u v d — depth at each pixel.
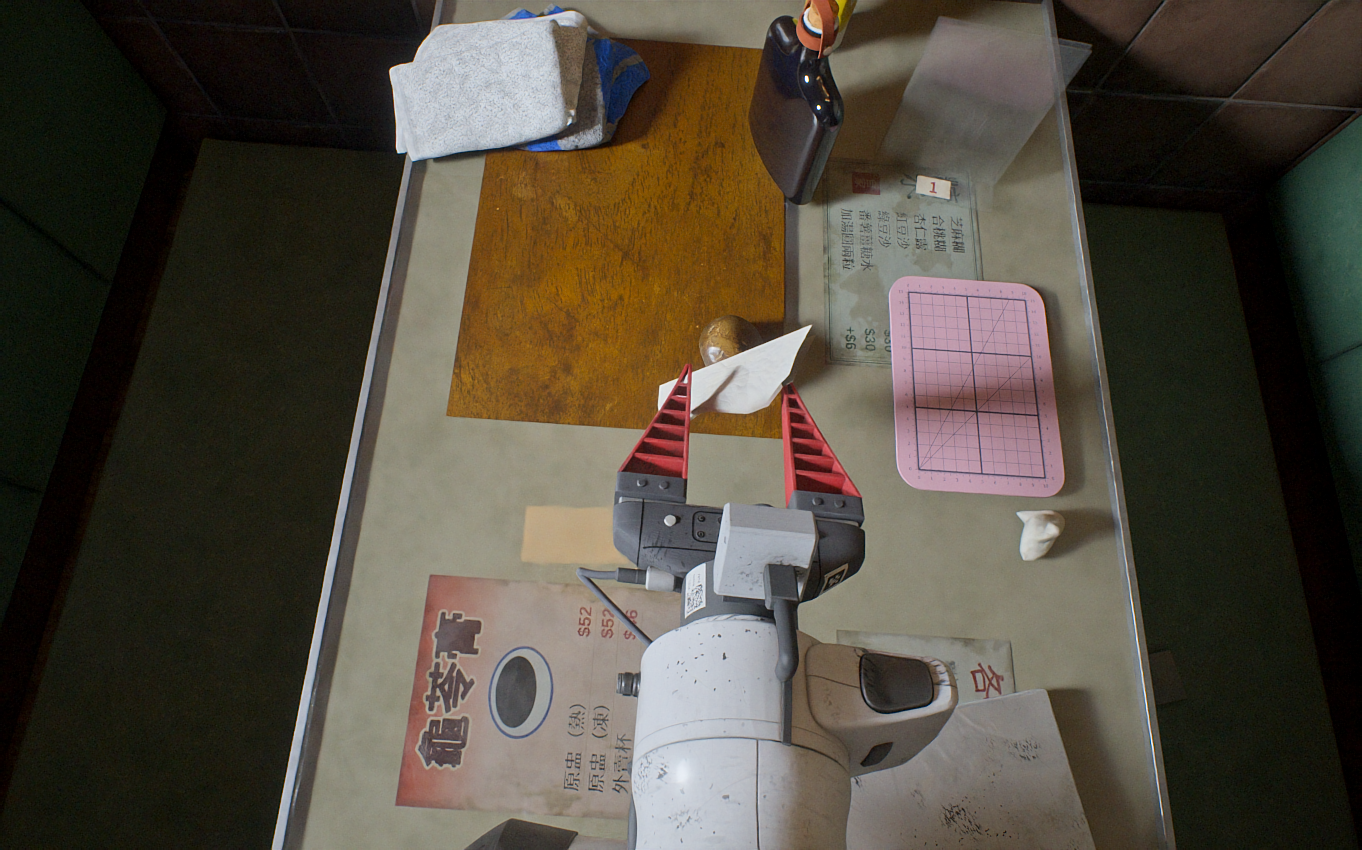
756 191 0.670
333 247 0.976
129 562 0.841
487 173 0.666
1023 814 0.502
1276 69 0.826
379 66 0.900
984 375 0.618
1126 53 0.821
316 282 0.959
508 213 0.654
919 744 0.322
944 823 0.499
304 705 0.523
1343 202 0.876
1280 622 0.864
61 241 0.811
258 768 0.779
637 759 0.298
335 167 1.015
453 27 0.669
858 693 0.298
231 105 0.978
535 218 0.653
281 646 0.818
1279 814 0.799
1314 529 0.933
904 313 0.634
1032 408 0.610
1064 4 0.766
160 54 0.902
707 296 0.635
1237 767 0.813
